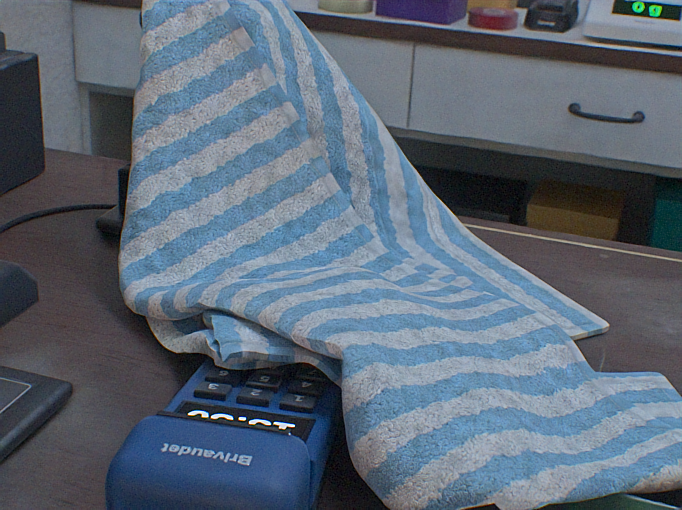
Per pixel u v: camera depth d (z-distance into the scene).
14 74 0.818
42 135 0.871
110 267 0.721
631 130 1.792
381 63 1.887
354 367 0.486
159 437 0.438
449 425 0.476
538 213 1.969
